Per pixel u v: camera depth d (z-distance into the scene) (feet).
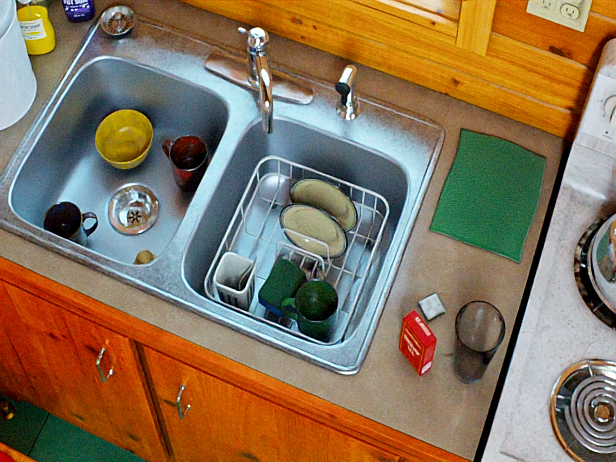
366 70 7.073
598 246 5.966
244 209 7.166
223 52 7.144
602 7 5.806
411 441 5.743
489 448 5.585
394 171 6.741
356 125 6.822
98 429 8.228
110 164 7.293
